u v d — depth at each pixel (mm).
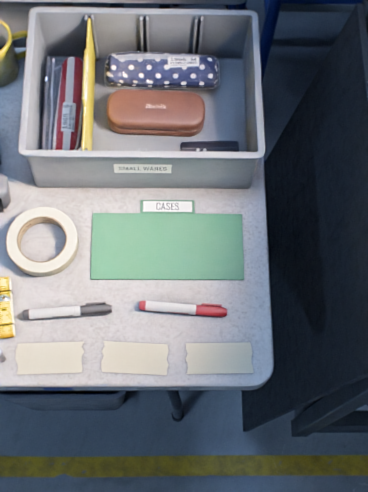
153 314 1167
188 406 1849
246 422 1798
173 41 1281
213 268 1194
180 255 1200
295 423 1787
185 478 1789
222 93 1305
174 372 1136
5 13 1775
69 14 1212
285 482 1792
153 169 1172
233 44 1290
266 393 1632
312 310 1352
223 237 1213
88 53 1192
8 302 1152
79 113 1233
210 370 1137
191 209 1228
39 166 1161
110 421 1831
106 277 1183
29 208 1224
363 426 1767
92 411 1839
